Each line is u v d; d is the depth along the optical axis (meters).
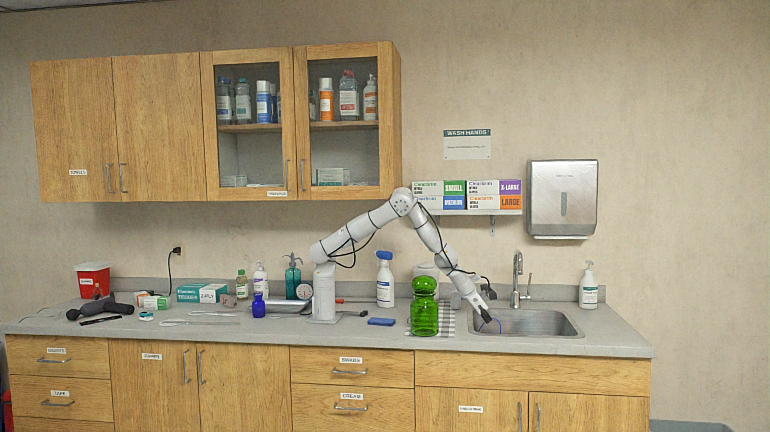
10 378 2.176
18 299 2.804
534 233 2.243
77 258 2.720
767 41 2.109
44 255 2.750
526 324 2.203
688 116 2.185
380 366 1.912
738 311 2.236
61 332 2.087
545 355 1.812
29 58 2.640
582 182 2.157
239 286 2.432
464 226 2.383
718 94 2.158
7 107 2.690
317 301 2.085
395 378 1.908
